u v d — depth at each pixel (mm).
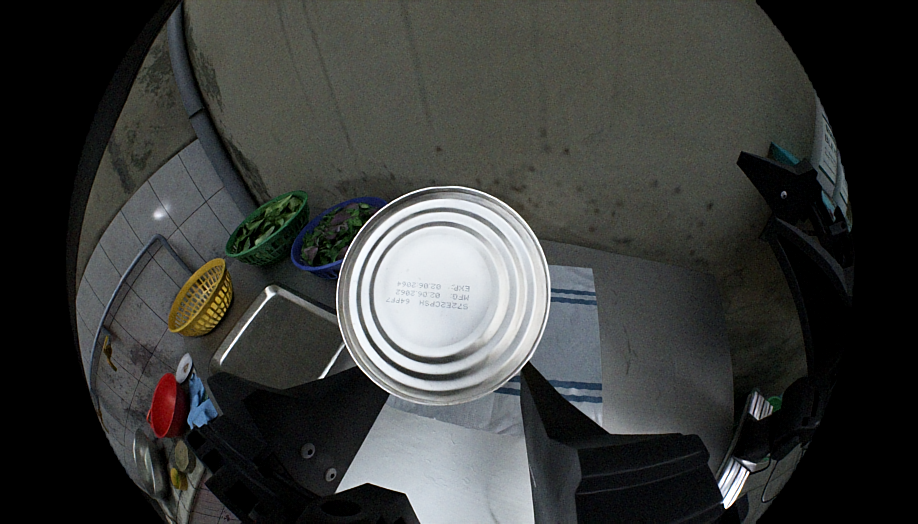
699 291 323
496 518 184
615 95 259
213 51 384
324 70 388
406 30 292
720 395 203
